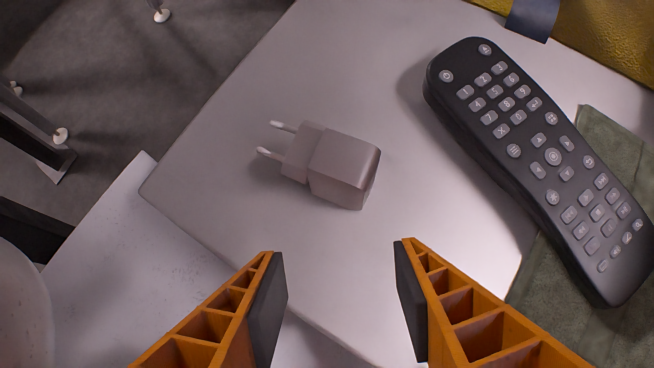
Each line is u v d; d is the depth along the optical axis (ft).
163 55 4.547
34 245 1.534
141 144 4.233
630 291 0.688
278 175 0.914
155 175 0.932
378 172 0.903
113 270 1.217
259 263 0.314
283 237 0.874
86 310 1.184
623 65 0.944
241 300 0.259
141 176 1.301
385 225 0.869
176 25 4.664
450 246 0.848
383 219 0.873
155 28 4.678
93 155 4.238
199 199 0.909
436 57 0.878
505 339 0.191
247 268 0.295
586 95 0.930
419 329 0.223
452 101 0.842
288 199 0.897
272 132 0.944
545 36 0.959
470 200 0.873
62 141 4.286
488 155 0.809
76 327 1.169
